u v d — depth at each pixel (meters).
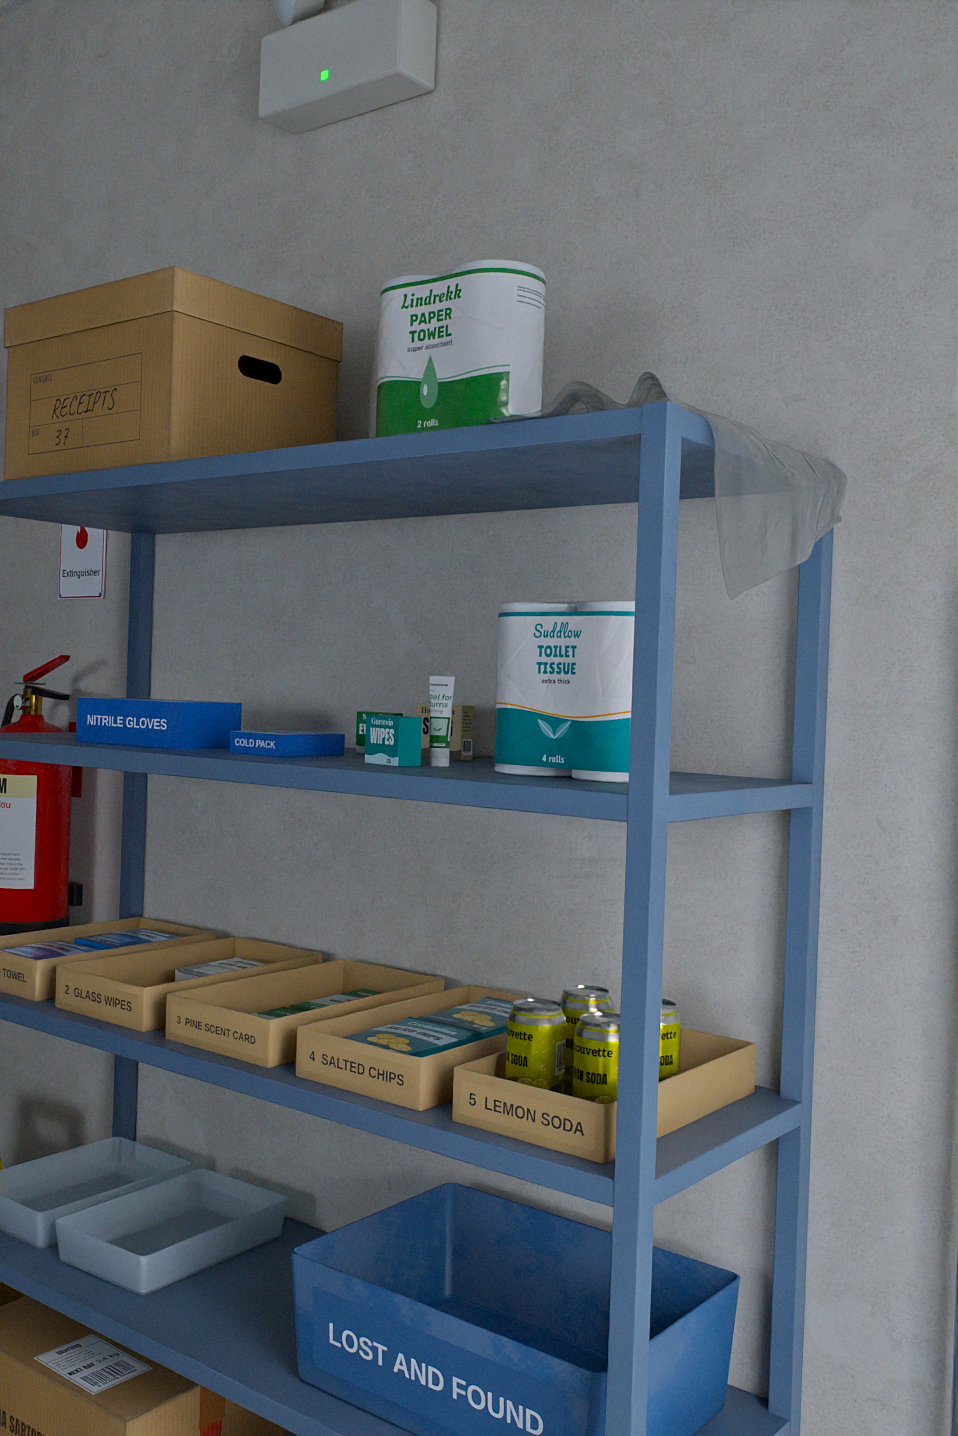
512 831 1.901
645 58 1.784
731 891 1.691
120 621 2.446
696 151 1.736
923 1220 1.538
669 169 1.760
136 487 1.801
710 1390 1.581
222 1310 1.830
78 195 2.540
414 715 1.879
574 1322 1.761
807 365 1.638
